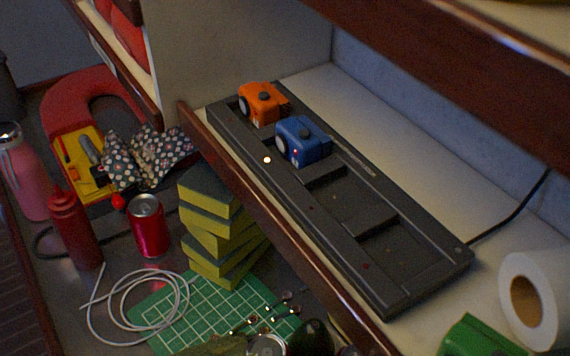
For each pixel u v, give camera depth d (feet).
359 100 2.243
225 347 2.590
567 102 0.613
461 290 1.544
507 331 1.447
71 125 3.946
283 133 1.841
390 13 0.814
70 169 3.630
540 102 0.645
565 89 0.609
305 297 2.999
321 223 1.622
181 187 2.609
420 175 1.902
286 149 1.837
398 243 1.623
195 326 2.851
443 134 2.010
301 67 2.396
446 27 0.727
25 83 7.863
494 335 1.328
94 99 4.419
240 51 2.140
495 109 0.709
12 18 7.202
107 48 2.460
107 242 3.292
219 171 1.942
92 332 2.823
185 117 2.056
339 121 2.135
